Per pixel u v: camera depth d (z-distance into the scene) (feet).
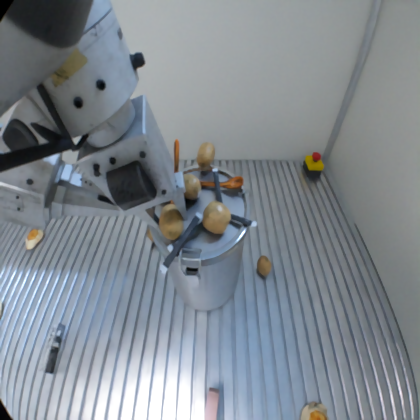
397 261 1.571
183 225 1.041
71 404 1.196
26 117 0.360
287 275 1.827
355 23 1.710
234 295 1.715
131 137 0.517
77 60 0.320
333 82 2.139
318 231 2.171
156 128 0.675
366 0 1.547
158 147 0.642
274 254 1.962
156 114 2.411
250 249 2.042
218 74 2.114
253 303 1.673
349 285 1.754
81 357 1.387
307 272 1.843
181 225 0.997
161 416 1.209
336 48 1.894
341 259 1.921
